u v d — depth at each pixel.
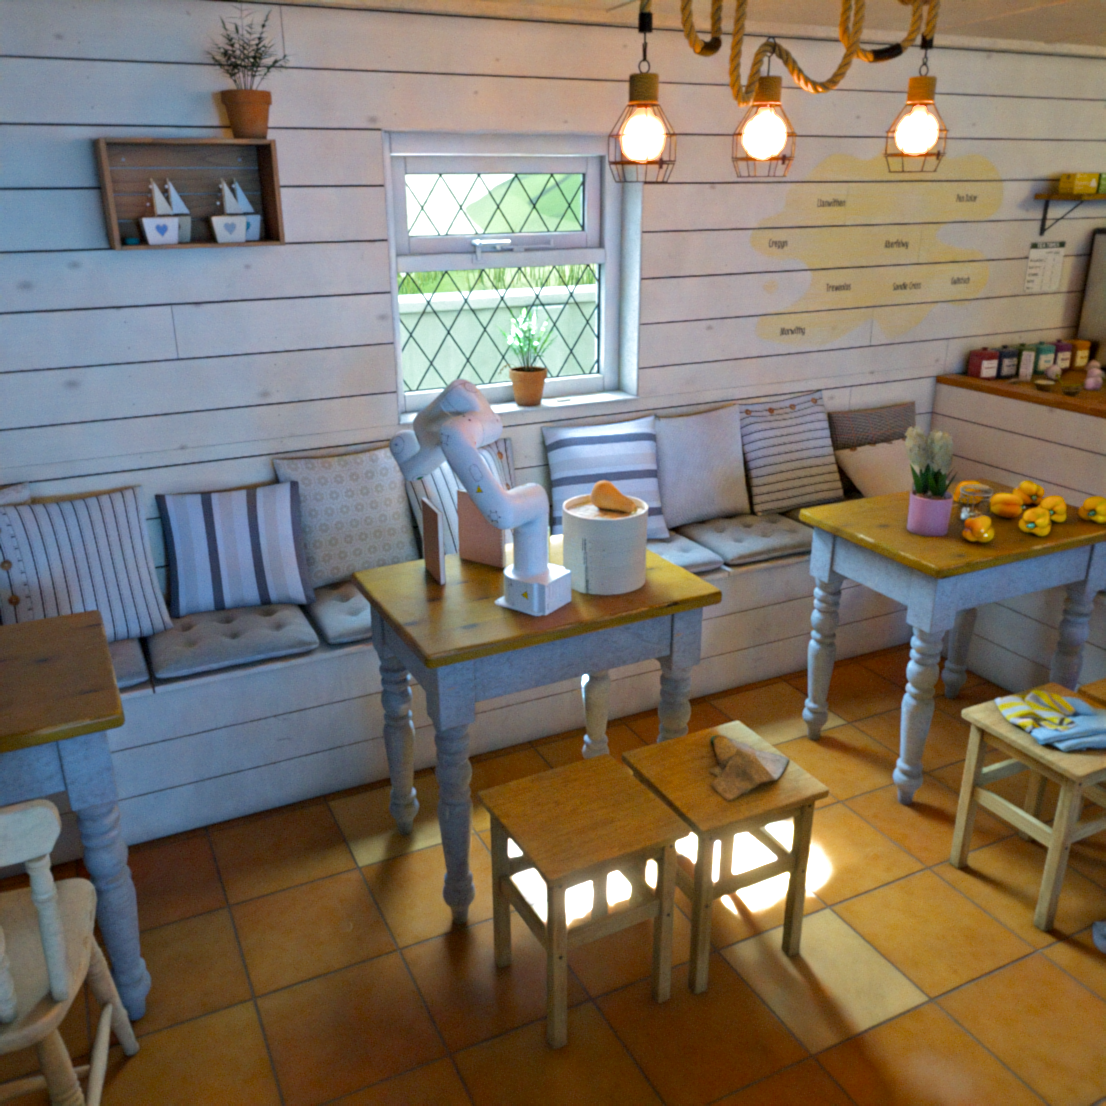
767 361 3.699
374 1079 1.985
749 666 3.504
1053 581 2.787
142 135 2.586
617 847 1.954
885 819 2.780
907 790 2.811
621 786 2.151
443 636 2.144
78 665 2.027
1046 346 4.165
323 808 2.849
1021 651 3.395
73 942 1.719
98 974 1.905
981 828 2.739
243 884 2.542
